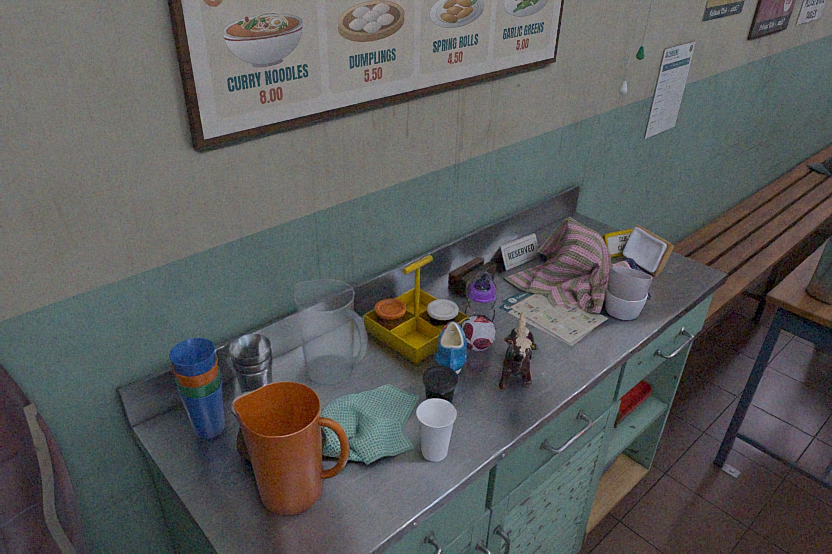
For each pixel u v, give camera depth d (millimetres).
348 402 1145
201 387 1052
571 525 1669
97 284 1009
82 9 834
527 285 1582
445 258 1594
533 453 1258
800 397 2547
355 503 1017
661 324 1453
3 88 810
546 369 1310
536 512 1426
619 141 2003
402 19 1184
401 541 1021
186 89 961
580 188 1956
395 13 1167
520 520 1379
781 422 2424
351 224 1342
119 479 1201
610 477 2044
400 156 1358
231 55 984
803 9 2616
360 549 945
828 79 3291
